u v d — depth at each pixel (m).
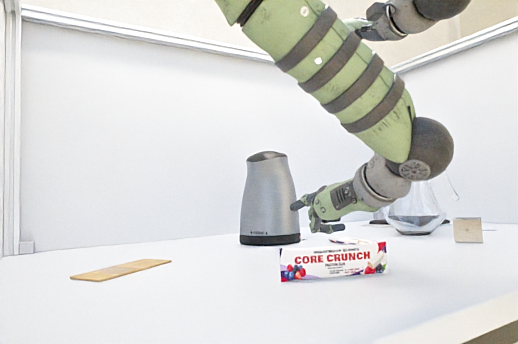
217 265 0.602
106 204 0.940
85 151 0.925
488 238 0.774
